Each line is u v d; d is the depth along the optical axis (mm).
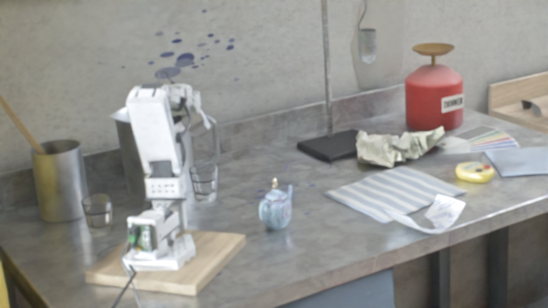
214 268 1325
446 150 1798
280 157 1819
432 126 1933
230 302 1255
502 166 1721
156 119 1286
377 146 1792
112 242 1456
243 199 1614
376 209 1541
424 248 1441
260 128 1887
